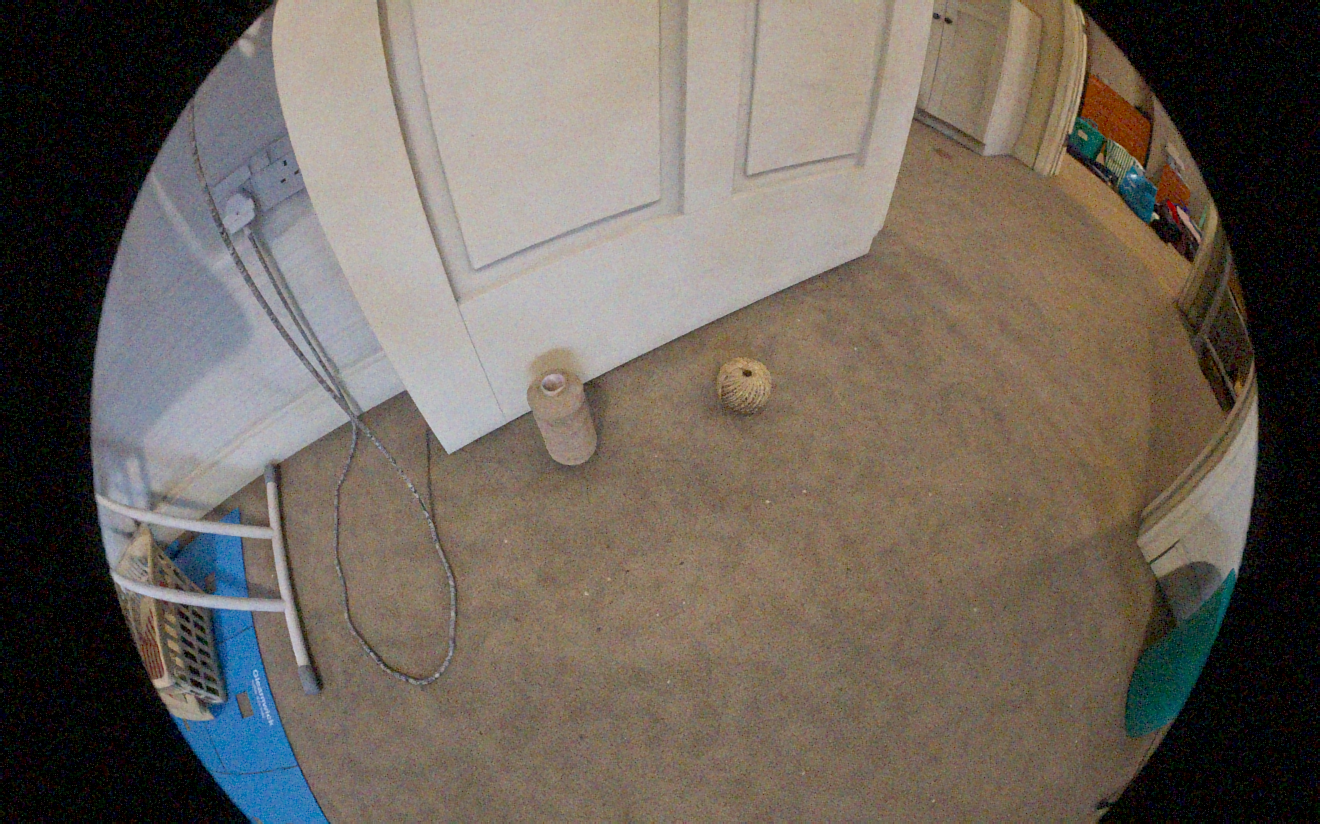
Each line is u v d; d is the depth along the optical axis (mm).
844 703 479
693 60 425
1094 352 834
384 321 451
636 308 683
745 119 544
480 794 403
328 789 356
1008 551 578
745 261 745
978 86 1262
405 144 341
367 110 281
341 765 387
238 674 418
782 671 507
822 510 627
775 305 854
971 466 663
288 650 471
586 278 589
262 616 492
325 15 173
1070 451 676
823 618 543
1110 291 1010
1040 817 312
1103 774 308
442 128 347
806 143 623
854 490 644
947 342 816
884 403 730
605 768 438
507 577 570
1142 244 1352
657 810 408
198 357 433
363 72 250
